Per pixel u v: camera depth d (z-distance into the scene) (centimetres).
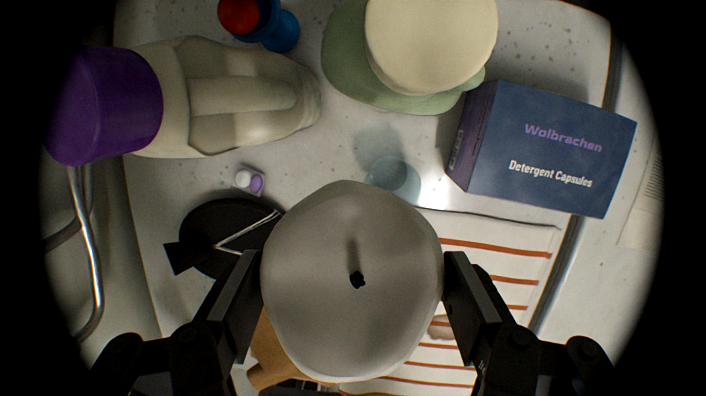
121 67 11.0
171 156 19.2
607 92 33.0
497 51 30.8
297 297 9.7
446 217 37.6
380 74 13.2
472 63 11.1
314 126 35.4
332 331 9.3
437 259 9.9
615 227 36.3
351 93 19.8
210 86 15.8
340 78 18.9
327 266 10.0
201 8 31.6
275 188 38.6
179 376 5.9
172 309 48.1
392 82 12.4
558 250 38.4
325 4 30.7
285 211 39.6
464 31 10.7
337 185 9.8
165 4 31.6
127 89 11.2
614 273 38.7
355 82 18.3
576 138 25.2
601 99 31.1
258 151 37.1
